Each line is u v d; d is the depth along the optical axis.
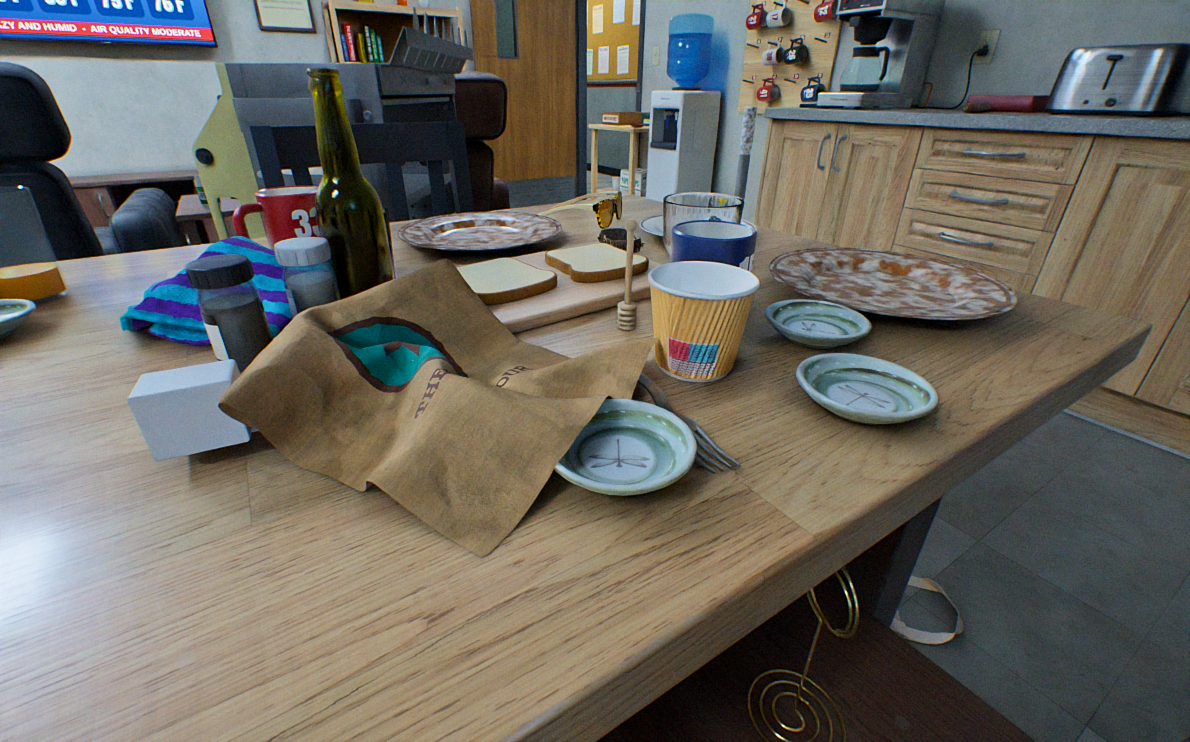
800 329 0.518
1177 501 1.409
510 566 0.270
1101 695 0.956
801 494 0.318
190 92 3.424
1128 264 1.537
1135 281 1.534
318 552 0.278
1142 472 1.516
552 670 0.222
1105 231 1.563
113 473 0.335
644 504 0.311
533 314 0.533
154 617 0.244
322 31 3.669
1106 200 1.549
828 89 2.735
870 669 0.534
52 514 0.303
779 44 2.846
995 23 2.108
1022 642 1.048
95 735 0.199
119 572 0.266
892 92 2.254
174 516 0.301
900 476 0.333
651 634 0.236
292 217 0.690
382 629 0.238
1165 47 1.493
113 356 0.483
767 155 2.487
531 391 0.400
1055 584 1.171
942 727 0.485
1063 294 1.685
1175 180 1.423
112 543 0.283
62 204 1.606
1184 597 1.142
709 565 0.271
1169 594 1.148
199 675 0.219
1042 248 1.696
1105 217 1.558
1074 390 0.474
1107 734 0.898
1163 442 1.613
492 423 0.314
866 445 0.363
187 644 0.232
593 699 0.219
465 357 0.469
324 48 3.712
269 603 0.250
